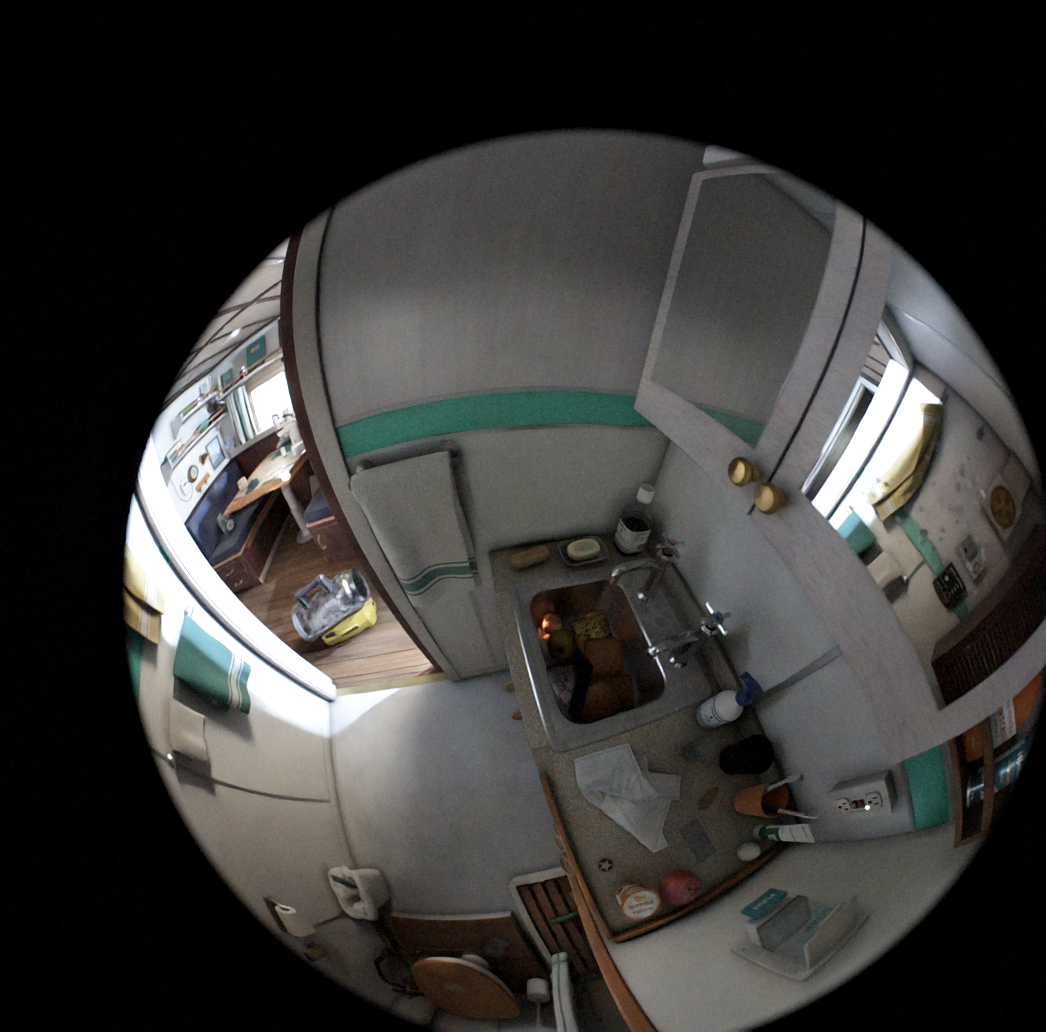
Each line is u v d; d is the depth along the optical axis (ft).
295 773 1.907
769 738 1.537
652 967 0.478
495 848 2.869
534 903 2.265
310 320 0.426
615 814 1.331
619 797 1.413
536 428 1.646
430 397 1.220
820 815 1.028
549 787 1.383
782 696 1.435
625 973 0.467
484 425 1.508
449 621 3.005
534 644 1.944
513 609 2.088
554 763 1.509
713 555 1.887
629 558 2.571
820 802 1.056
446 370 1.132
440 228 0.377
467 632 3.306
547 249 0.691
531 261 0.739
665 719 1.763
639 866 1.162
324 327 0.536
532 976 1.249
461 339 1.016
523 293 0.900
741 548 1.626
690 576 2.183
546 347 1.218
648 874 1.129
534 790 3.524
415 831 2.721
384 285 0.543
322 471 1.374
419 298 0.712
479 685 4.341
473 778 3.459
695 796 1.461
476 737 3.842
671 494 2.191
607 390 1.555
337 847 1.862
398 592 2.303
